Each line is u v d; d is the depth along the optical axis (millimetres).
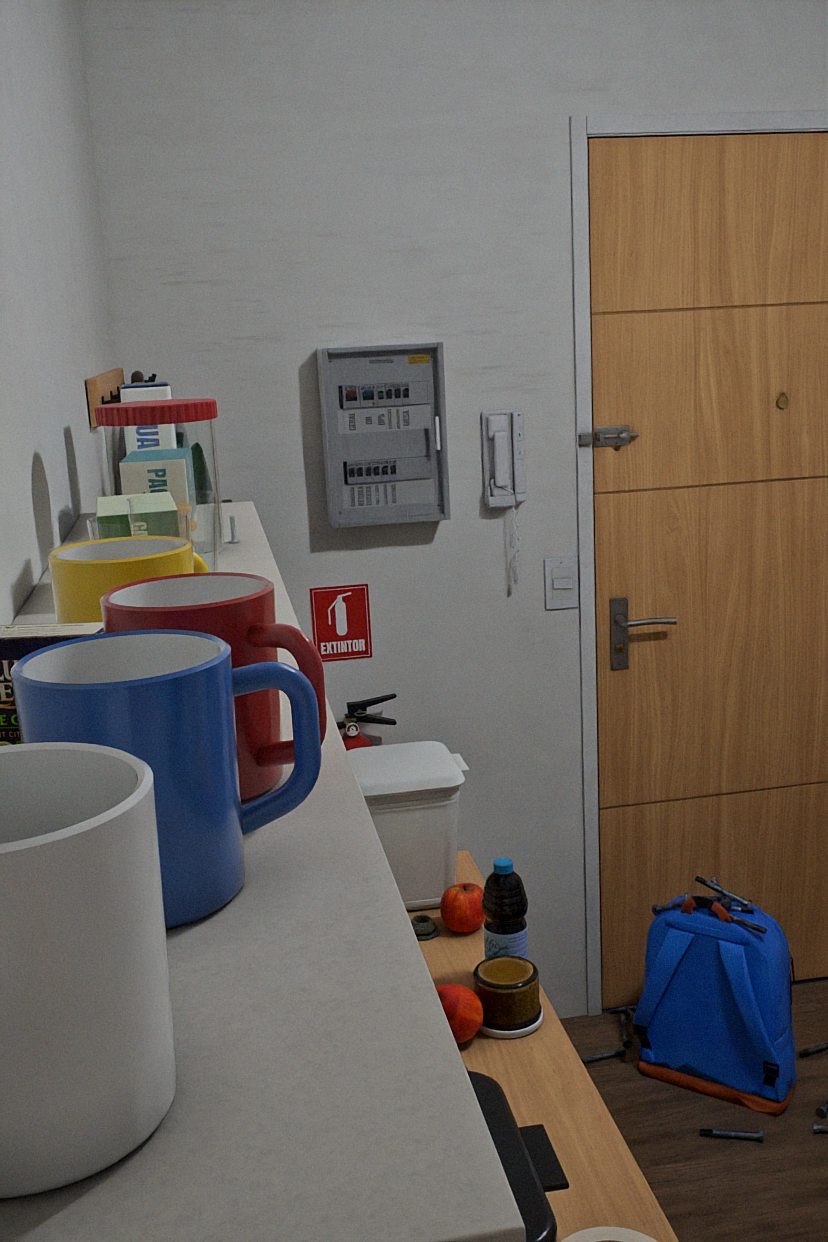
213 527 1388
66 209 1748
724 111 2656
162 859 435
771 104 2671
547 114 2590
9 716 604
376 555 2731
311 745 490
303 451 2652
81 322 1827
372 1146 321
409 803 1689
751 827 3054
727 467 2835
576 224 2640
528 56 2558
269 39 2461
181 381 2575
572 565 2811
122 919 308
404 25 2501
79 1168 309
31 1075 299
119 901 307
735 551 2885
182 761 432
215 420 2605
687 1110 2695
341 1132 328
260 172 2513
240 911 457
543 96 2581
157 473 1317
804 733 3023
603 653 2881
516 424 2687
